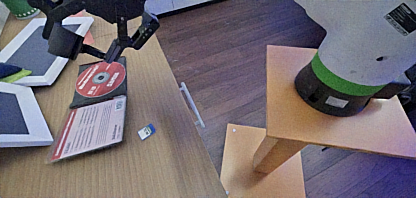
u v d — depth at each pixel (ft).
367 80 0.932
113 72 1.436
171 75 1.427
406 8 0.668
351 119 1.186
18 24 1.923
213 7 7.034
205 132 3.922
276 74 1.439
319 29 5.992
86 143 1.029
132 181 0.973
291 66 1.487
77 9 0.649
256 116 4.123
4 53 1.514
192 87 4.684
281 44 5.602
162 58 1.548
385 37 0.751
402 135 1.113
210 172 0.988
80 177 0.994
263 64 5.110
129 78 1.420
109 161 1.040
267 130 1.158
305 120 1.191
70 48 0.721
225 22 6.405
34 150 1.093
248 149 3.634
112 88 1.338
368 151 1.068
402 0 0.672
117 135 1.051
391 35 0.734
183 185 0.954
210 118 4.124
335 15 0.900
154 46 1.647
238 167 3.434
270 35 5.886
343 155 3.556
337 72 0.996
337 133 1.132
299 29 6.027
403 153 1.049
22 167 1.035
